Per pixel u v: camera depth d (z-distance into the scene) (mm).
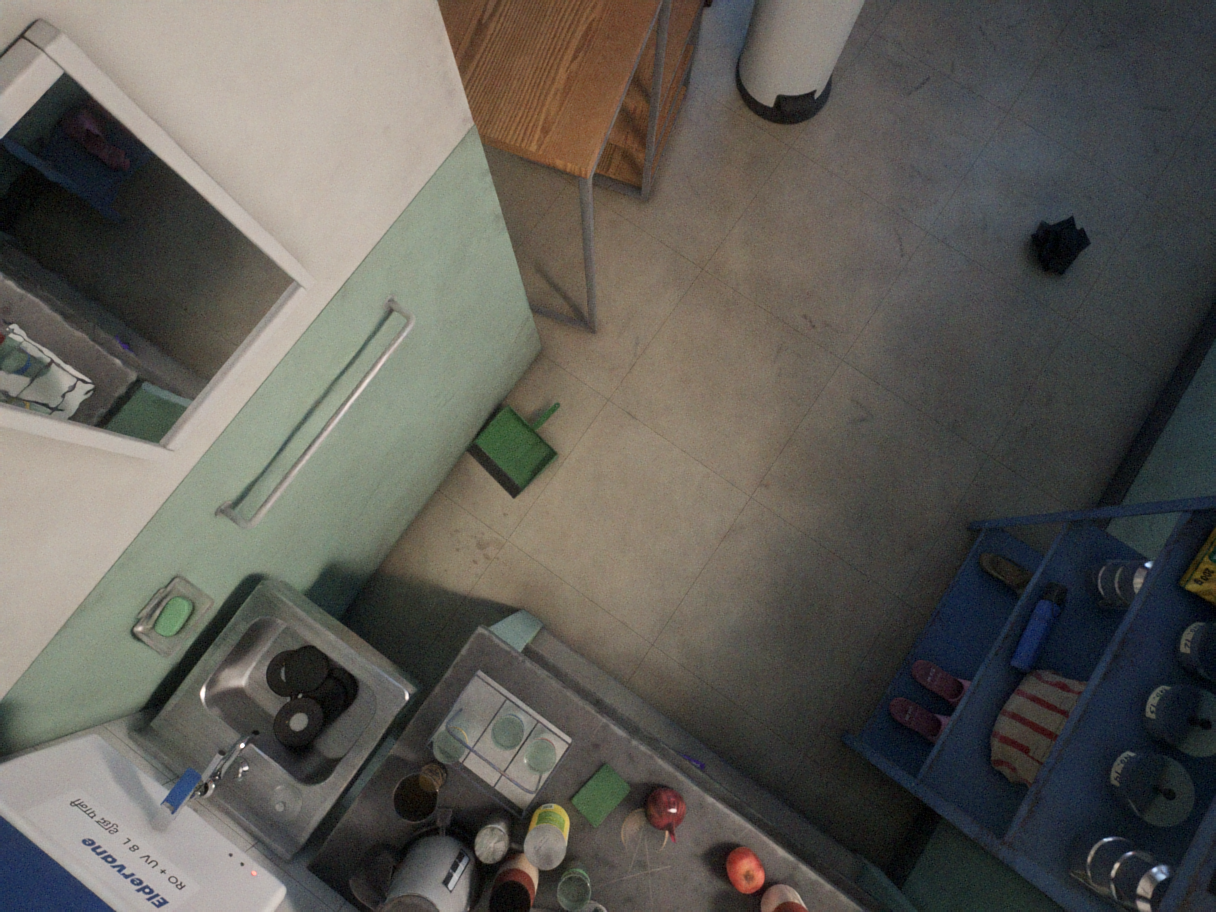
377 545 2033
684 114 2464
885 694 2026
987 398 2292
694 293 2347
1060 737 1309
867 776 2084
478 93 1374
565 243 2375
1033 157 2446
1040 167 2440
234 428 1051
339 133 869
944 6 2550
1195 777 1281
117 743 1225
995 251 2383
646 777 1277
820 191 2417
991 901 1633
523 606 2162
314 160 859
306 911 1151
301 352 1084
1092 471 2252
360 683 1440
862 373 2303
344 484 1547
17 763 786
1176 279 2371
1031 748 1514
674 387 2289
